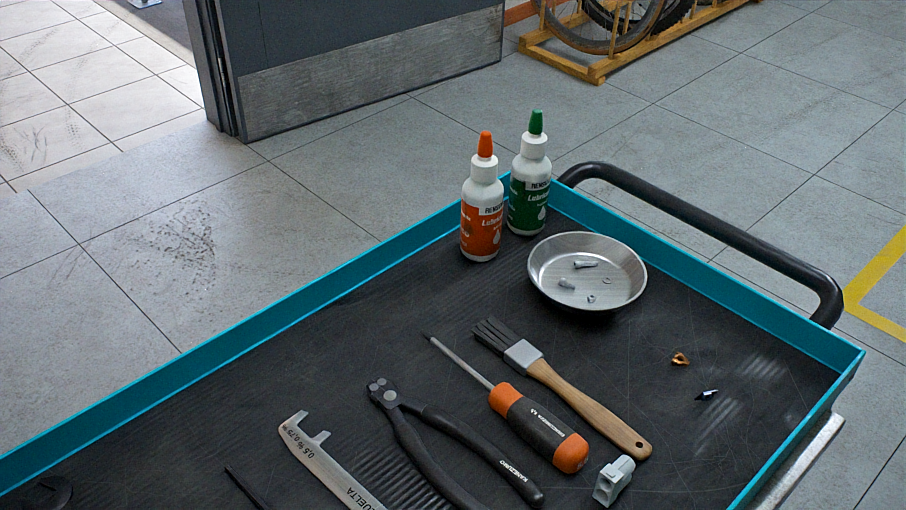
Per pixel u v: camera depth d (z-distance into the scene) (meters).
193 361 0.696
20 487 0.618
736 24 3.326
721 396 0.705
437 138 2.571
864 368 1.831
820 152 2.556
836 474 1.605
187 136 2.547
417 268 0.830
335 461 0.641
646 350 0.746
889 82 2.947
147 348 1.830
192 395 0.692
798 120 2.713
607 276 0.804
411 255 0.846
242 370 0.716
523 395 0.700
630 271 0.801
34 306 1.929
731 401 0.700
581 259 0.824
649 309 0.789
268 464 0.639
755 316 0.777
